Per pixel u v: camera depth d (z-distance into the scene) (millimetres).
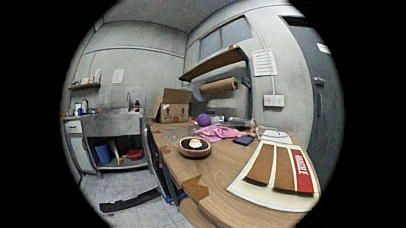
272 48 380
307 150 225
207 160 184
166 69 1345
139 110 1110
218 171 143
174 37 1267
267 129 480
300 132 305
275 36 298
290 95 367
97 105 562
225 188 97
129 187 459
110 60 561
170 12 645
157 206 383
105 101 676
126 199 282
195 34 1237
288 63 315
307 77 207
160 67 1260
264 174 103
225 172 138
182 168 148
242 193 77
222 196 81
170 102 629
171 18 833
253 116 633
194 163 170
